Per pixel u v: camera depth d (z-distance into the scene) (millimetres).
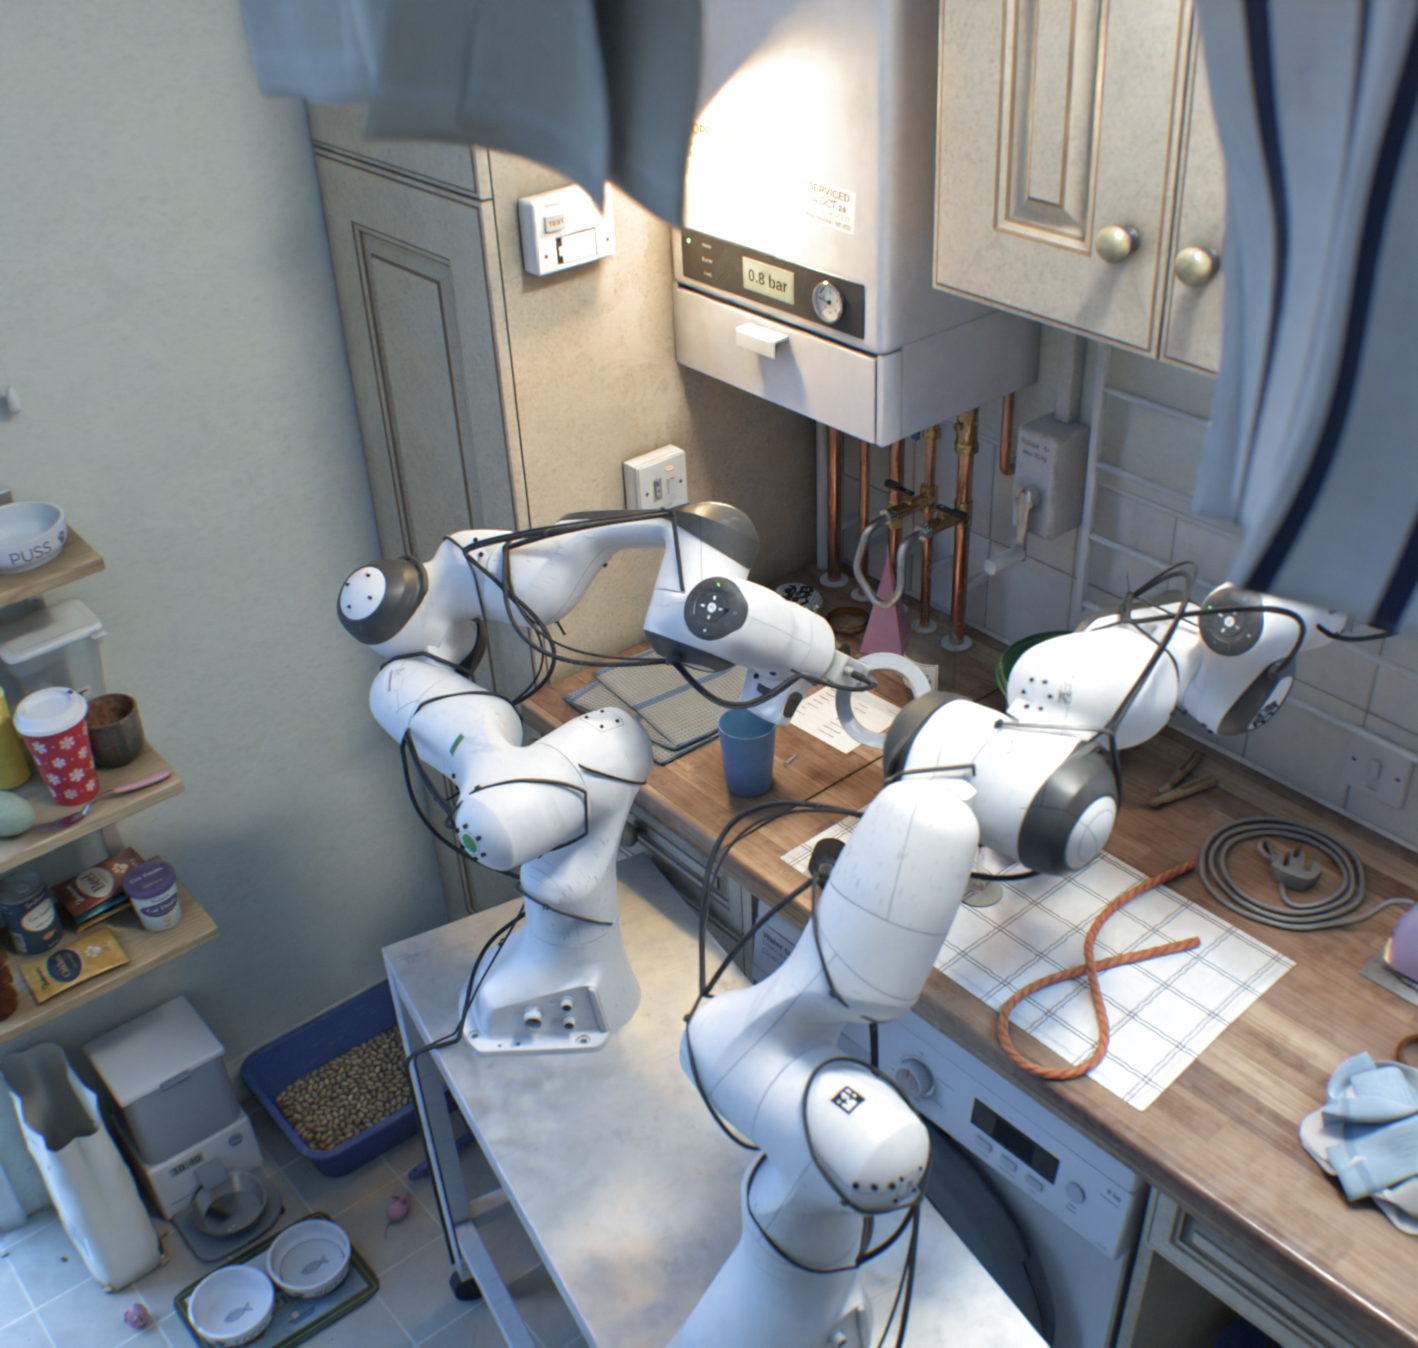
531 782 1638
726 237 1933
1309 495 576
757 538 1696
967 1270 1536
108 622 2209
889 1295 1516
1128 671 1333
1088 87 1416
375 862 2737
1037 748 1277
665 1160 1674
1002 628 2260
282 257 2160
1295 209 595
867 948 1238
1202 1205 1430
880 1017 1260
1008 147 1511
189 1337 2326
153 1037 2467
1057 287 1528
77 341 2014
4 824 1945
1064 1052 1584
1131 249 1436
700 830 1926
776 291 1894
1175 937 1720
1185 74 1324
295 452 2302
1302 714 1889
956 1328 1480
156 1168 2451
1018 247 1546
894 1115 1240
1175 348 1445
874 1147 1217
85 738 2000
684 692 2156
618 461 2132
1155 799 1914
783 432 2325
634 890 2058
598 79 602
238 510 2278
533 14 618
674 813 1960
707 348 2054
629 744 1717
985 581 2251
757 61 1763
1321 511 581
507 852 1619
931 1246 1563
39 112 1860
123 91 1918
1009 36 1454
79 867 2338
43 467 2052
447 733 1737
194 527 2241
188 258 2069
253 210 2102
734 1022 1315
